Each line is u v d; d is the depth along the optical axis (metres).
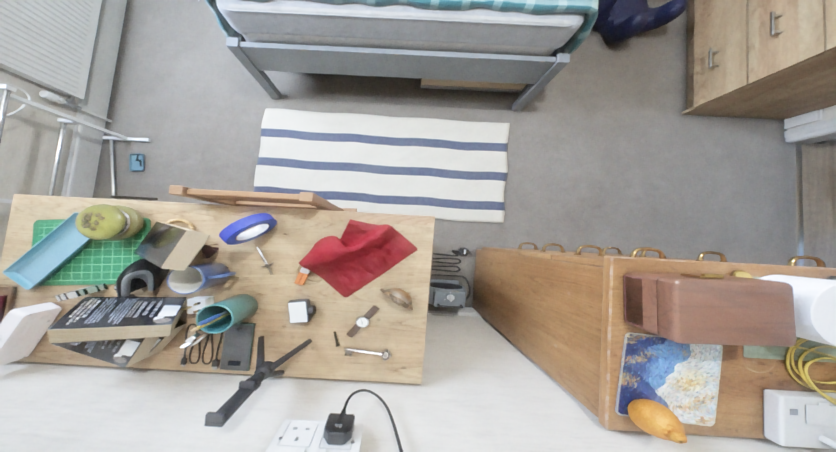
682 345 0.497
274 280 0.629
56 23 1.148
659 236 1.372
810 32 0.974
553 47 0.999
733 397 0.493
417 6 0.881
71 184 1.299
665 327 0.426
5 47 1.010
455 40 0.987
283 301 0.626
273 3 0.888
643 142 1.408
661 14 1.306
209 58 1.448
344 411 0.461
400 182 1.391
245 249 0.635
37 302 0.627
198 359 0.613
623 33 1.314
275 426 0.472
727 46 1.224
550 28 0.912
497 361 0.777
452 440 0.461
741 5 1.185
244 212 0.641
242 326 0.613
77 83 1.244
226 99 1.431
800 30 0.999
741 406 0.492
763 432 0.488
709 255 1.364
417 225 0.638
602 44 1.449
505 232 1.375
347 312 0.623
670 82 1.432
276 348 0.618
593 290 0.565
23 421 0.453
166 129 1.420
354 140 1.408
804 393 0.483
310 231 0.638
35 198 0.645
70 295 0.571
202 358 0.614
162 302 0.571
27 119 1.136
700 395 0.491
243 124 1.421
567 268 0.653
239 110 1.427
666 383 0.492
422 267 0.631
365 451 0.428
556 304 0.683
